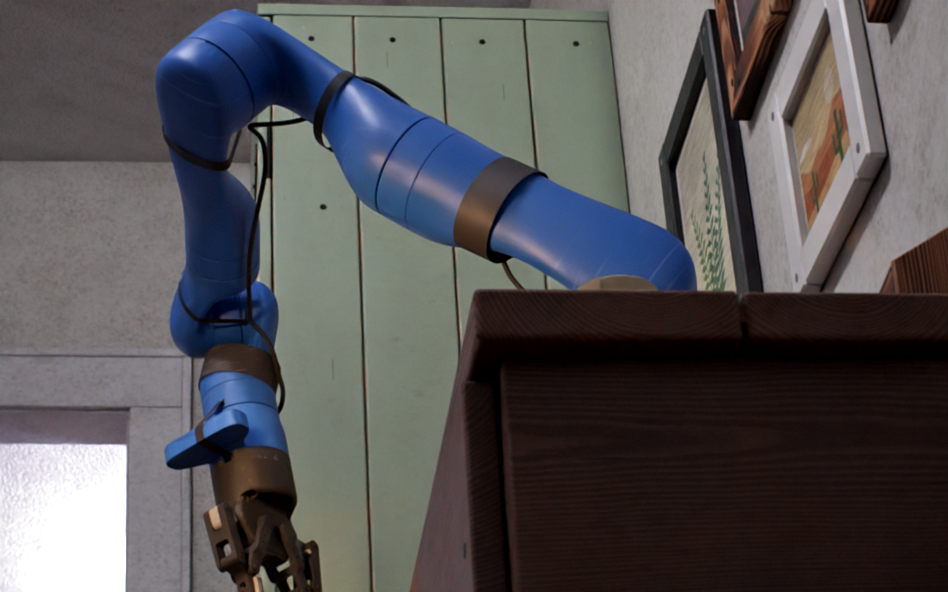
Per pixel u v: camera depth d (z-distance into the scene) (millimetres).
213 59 1797
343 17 2958
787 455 1088
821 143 1916
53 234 4018
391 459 2621
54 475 5301
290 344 2687
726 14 2234
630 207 2849
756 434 1093
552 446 1076
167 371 3881
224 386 1995
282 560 1933
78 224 4035
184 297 2026
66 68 3846
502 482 1089
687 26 2508
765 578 1052
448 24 2972
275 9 2953
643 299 1103
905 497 1083
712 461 1082
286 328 2698
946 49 1606
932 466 1094
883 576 1059
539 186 1711
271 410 1995
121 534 5631
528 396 1090
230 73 1800
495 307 1091
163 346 3923
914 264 1215
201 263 1974
